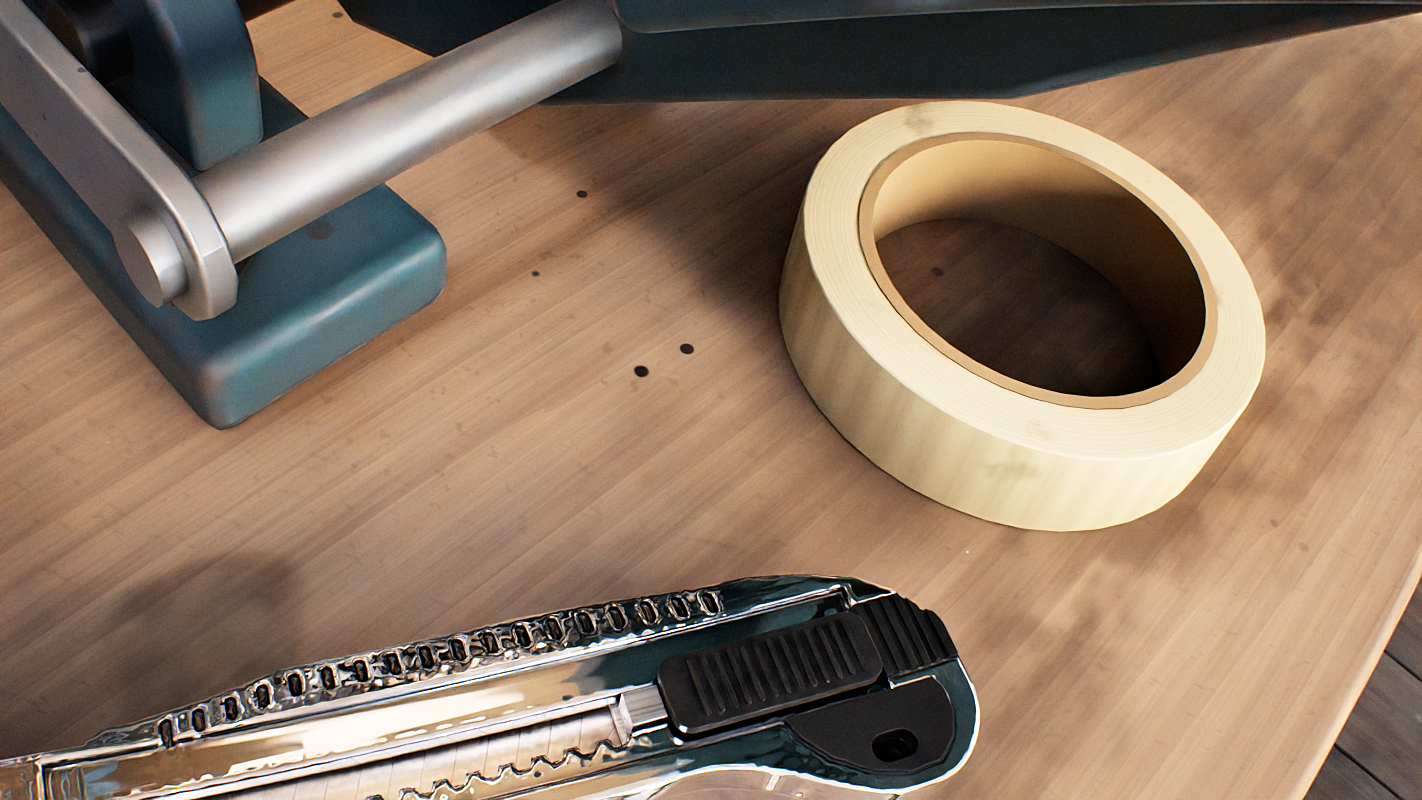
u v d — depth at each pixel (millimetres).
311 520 228
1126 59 161
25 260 254
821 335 255
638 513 241
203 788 179
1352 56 409
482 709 195
